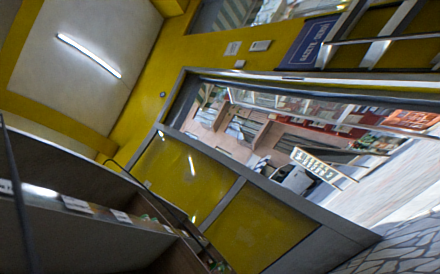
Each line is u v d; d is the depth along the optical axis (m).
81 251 0.266
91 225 0.226
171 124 1.559
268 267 0.378
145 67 1.847
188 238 0.397
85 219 0.215
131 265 0.375
